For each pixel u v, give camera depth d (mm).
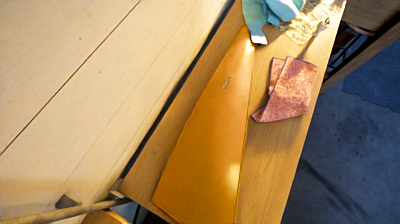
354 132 1469
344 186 1317
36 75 208
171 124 591
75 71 254
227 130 526
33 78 206
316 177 1339
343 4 801
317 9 788
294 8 734
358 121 1504
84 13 227
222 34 734
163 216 493
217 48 707
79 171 357
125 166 552
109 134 397
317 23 757
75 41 233
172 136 576
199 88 641
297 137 576
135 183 524
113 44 294
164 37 430
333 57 1747
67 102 262
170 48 483
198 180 484
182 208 474
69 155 313
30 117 222
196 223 462
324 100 1575
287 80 630
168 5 387
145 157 551
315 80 655
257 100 624
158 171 536
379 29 1039
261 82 651
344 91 1606
